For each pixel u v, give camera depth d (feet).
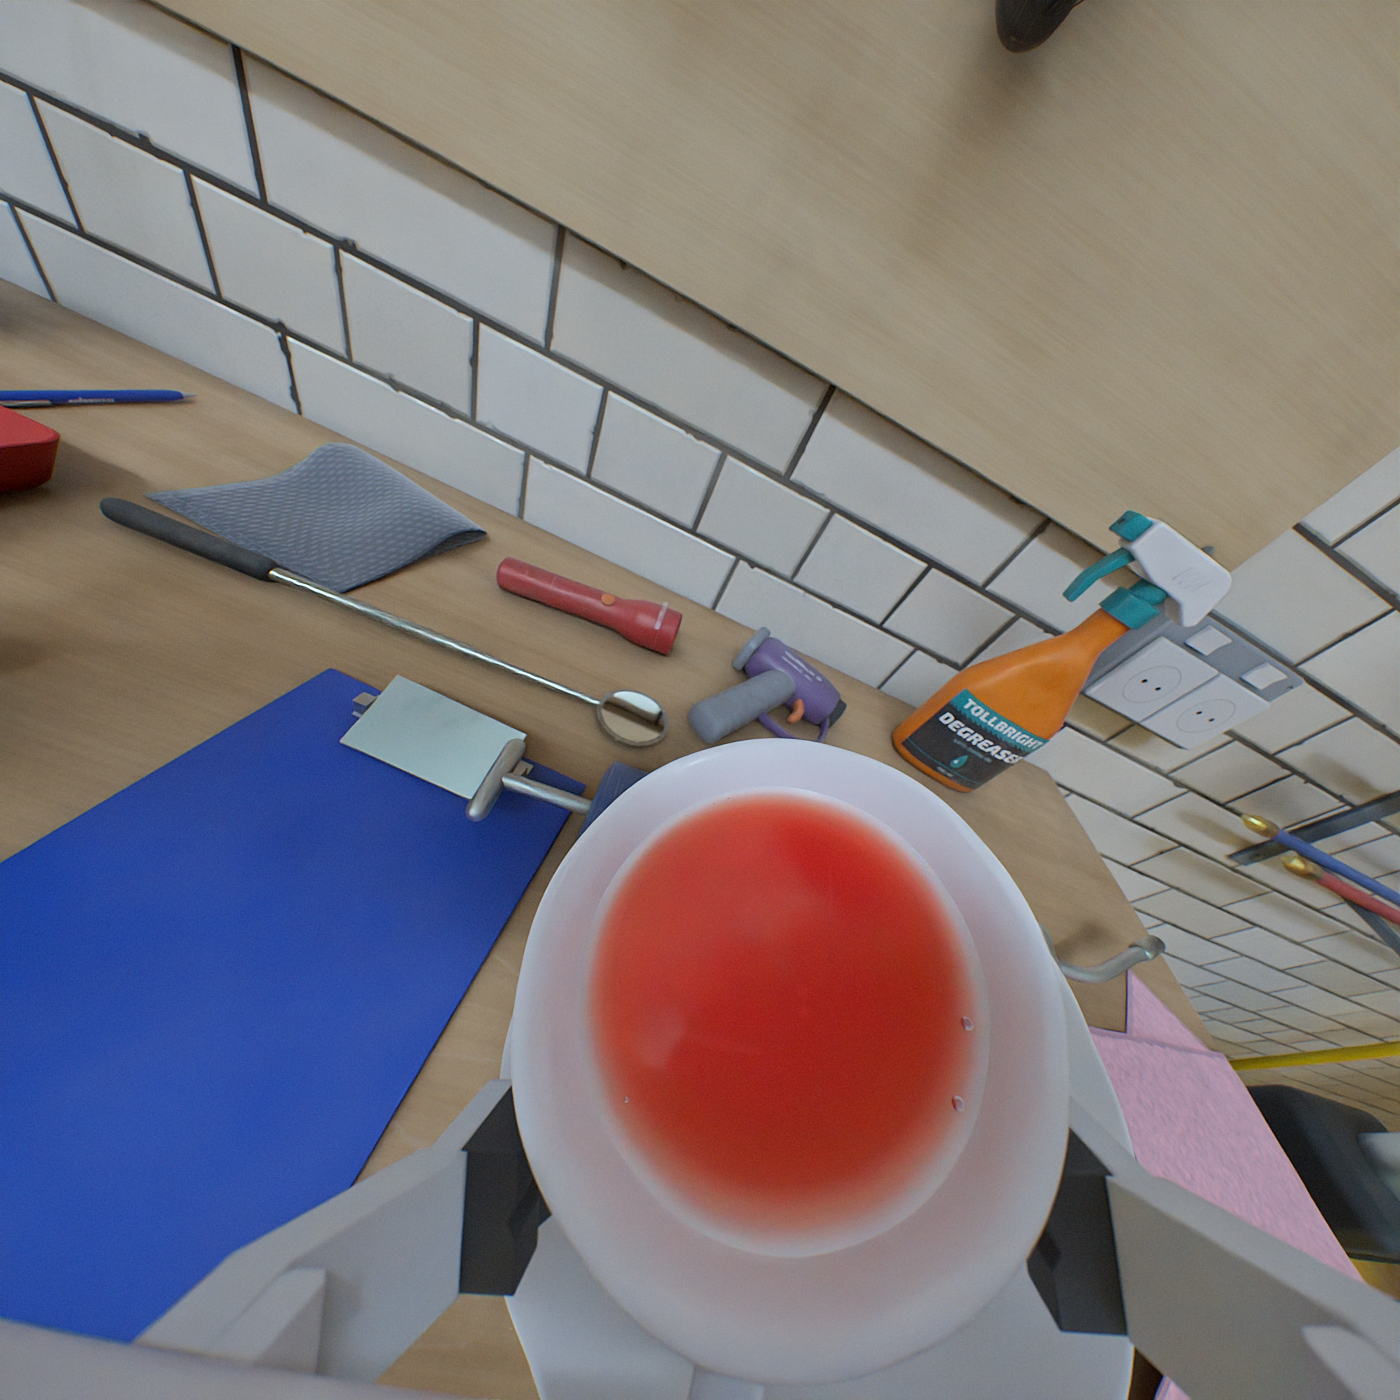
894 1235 0.172
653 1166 0.209
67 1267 0.320
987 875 0.271
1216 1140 0.858
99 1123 0.371
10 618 0.623
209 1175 0.378
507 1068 0.336
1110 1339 0.199
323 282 1.136
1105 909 1.292
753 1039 0.252
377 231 1.051
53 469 0.830
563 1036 0.248
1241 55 0.671
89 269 1.189
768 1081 0.235
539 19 0.769
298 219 1.056
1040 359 0.974
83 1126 0.367
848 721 1.427
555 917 0.295
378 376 1.270
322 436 1.310
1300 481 1.034
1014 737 1.206
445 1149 0.192
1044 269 0.879
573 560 1.412
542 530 1.465
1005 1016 0.223
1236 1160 0.844
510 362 1.197
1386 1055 2.953
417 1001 0.520
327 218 1.047
